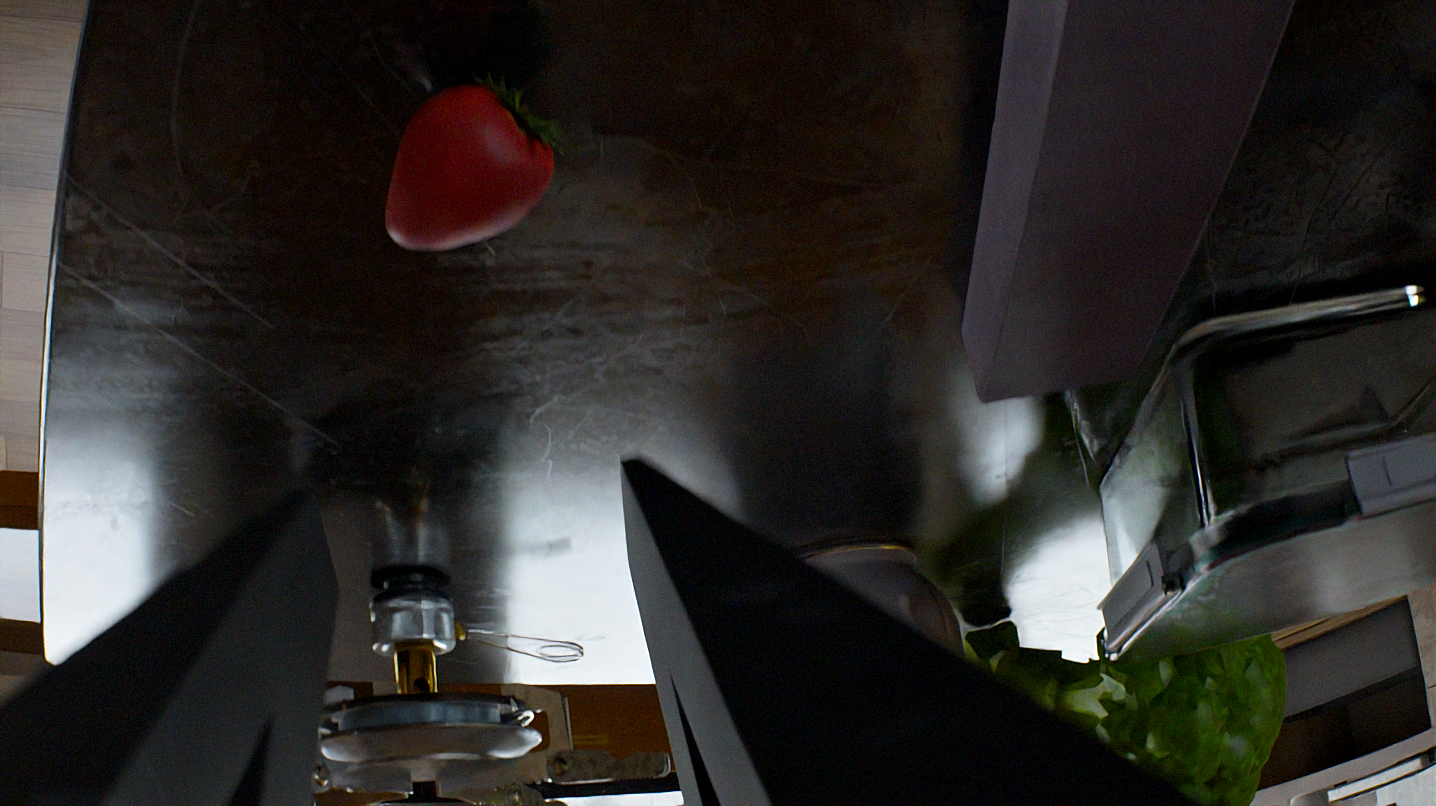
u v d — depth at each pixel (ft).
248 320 0.804
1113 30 0.530
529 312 0.852
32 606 4.433
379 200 0.701
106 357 0.817
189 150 0.624
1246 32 0.535
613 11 0.582
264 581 0.254
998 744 0.175
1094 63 0.553
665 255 0.806
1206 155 0.638
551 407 1.003
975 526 1.494
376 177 0.680
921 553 1.573
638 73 0.630
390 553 1.295
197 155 0.630
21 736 0.184
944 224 0.814
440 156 0.577
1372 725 8.756
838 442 1.163
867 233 0.813
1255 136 0.748
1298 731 8.517
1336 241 0.901
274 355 0.855
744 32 0.610
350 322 0.828
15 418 6.051
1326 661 7.546
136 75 0.558
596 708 10.919
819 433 1.135
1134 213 0.691
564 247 0.780
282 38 0.559
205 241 0.708
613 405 1.016
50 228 4.551
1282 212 0.848
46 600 1.321
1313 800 7.744
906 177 0.755
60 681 0.203
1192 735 1.597
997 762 0.170
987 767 0.170
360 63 0.587
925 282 0.888
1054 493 1.416
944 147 0.729
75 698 0.198
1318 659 7.613
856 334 0.953
